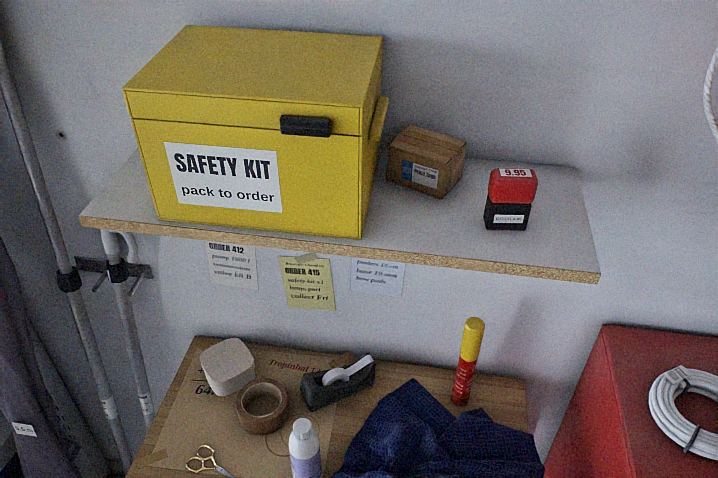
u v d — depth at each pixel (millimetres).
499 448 1122
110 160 1071
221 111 684
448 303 1170
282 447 1133
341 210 754
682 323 1103
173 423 1172
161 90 678
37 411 1308
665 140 872
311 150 701
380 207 839
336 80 700
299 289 1212
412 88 883
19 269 1322
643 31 777
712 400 987
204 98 676
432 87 877
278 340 1337
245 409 1192
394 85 885
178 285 1268
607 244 1013
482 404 1211
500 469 1058
